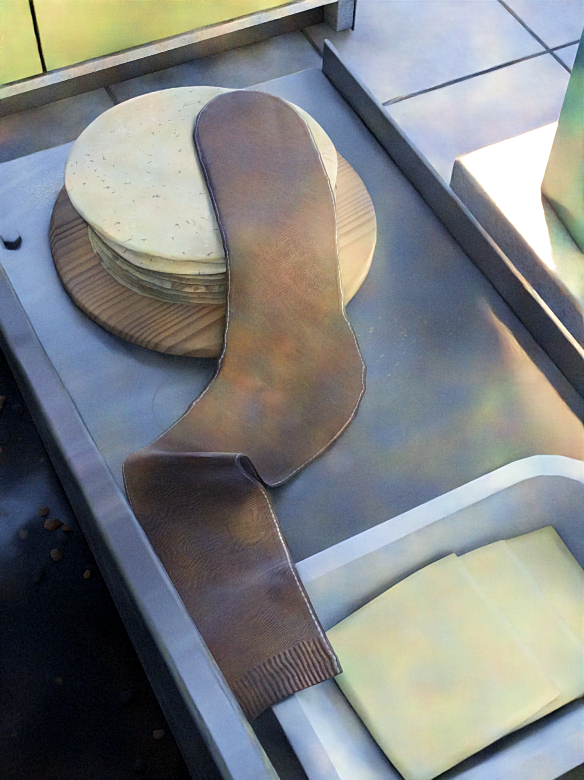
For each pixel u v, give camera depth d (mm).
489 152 728
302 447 576
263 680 477
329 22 2144
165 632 348
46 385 455
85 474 410
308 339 608
